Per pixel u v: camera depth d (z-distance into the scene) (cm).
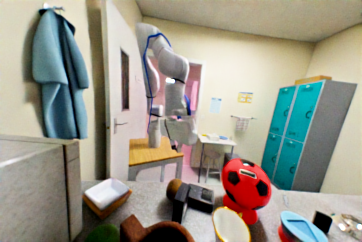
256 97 201.6
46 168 19.9
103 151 109.1
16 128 51.6
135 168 57.5
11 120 49.8
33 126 57.3
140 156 64.3
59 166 21.9
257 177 33.9
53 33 58.8
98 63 93.2
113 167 106.6
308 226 32.1
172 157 68.0
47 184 20.3
